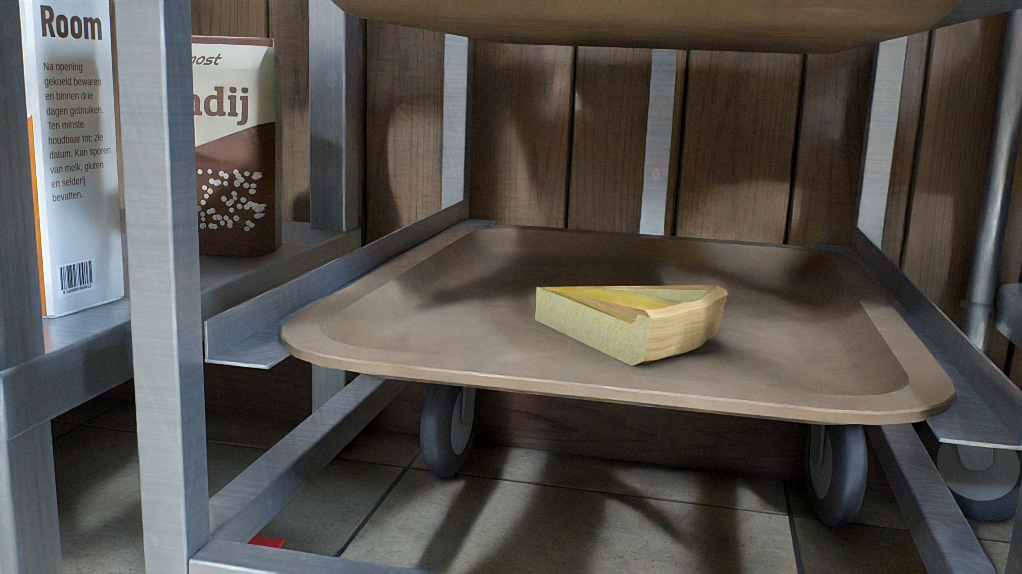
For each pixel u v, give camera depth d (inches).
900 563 33.18
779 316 26.22
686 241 33.60
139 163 16.98
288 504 35.92
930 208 36.56
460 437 38.53
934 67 35.45
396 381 31.15
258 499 21.63
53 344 21.86
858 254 33.31
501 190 40.06
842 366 21.71
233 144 31.70
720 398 16.97
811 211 37.54
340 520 34.82
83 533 33.06
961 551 20.15
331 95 37.38
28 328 20.56
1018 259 36.28
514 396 41.68
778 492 38.63
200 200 32.19
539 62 38.57
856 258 32.52
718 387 17.55
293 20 40.40
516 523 35.13
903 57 33.27
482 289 28.11
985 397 17.80
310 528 34.12
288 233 37.57
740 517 36.29
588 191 39.31
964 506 36.44
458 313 25.20
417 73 39.74
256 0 40.57
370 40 39.87
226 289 28.92
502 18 17.95
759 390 17.47
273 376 44.06
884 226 37.05
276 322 21.55
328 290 24.51
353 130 38.46
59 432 41.89
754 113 37.20
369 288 24.40
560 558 32.69
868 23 16.36
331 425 25.95
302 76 40.86
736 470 40.23
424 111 40.03
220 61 31.46
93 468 38.36
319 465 25.12
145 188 17.06
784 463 39.72
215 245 32.56
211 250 32.61
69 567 30.80
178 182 17.22
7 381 19.88
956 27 34.99
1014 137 33.54
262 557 18.83
